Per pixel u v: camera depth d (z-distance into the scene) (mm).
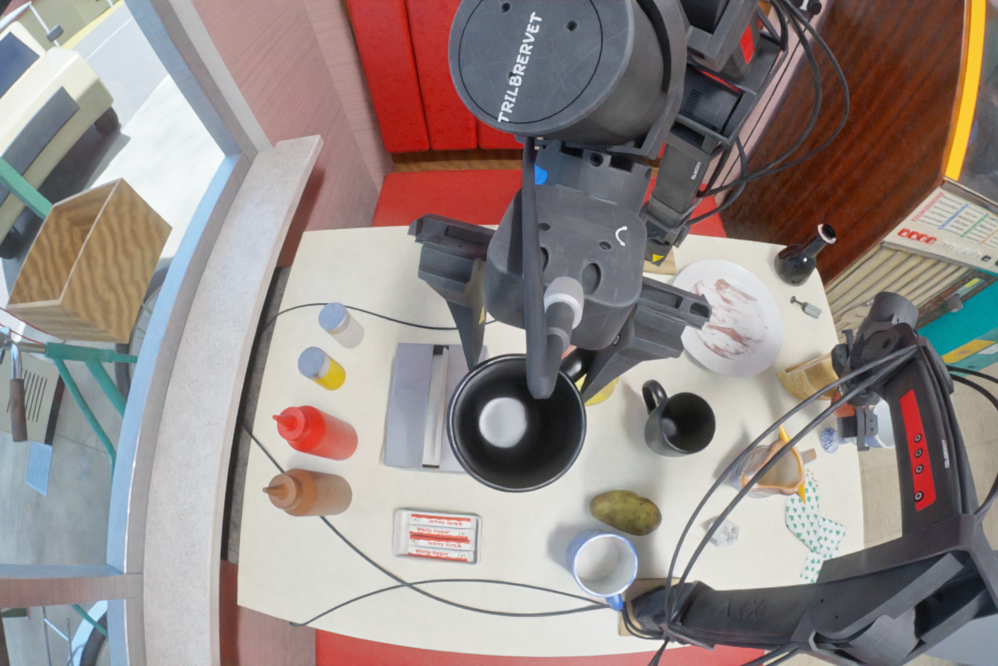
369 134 1200
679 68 111
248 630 627
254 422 595
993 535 928
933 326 981
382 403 604
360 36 780
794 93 839
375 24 755
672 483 544
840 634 144
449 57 109
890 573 138
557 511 537
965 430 1172
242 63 587
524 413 323
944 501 137
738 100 300
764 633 221
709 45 119
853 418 402
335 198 1126
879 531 1072
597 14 81
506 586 498
